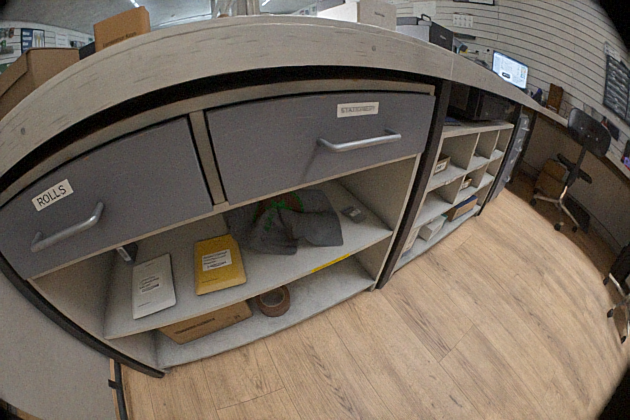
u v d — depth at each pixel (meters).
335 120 0.270
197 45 0.139
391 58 0.226
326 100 0.247
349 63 0.211
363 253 0.766
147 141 0.179
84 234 0.183
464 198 0.766
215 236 0.580
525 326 0.519
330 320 0.713
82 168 0.150
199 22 0.126
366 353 0.604
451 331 0.612
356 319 0.709
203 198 0.247
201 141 0.225
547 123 1.164
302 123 0.252
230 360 0.592
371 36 0.198
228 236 0.557
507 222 1.045
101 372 0.300
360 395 0.492
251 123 0.224
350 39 0.192
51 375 0.130
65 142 0.171
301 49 0.181
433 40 0.413
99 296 0.362
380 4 0.303
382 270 0.732
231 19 0.137
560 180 1.071
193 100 0.193
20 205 0.107
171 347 0.534
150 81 0.137
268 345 0.642
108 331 0.322
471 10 1.316
